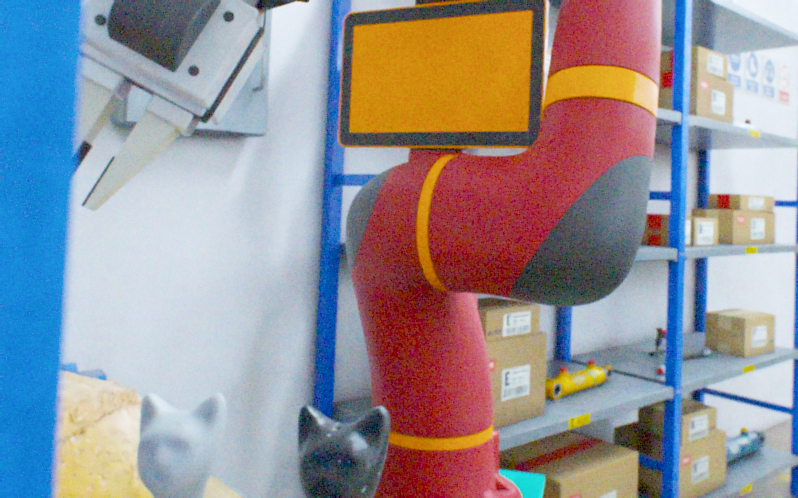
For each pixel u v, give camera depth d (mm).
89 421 360
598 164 605
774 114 3584
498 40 752
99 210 1394
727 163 3231
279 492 1665
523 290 625
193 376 1524
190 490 282
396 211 662
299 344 1702
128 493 334
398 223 659
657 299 2816
